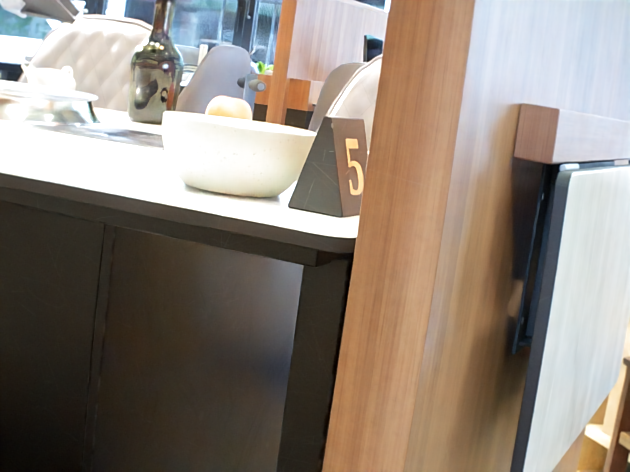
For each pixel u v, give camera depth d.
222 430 1.296
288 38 4.089
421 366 0.721
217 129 0.833
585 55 1.062
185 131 0.844
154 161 1.054
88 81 2.204
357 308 0.734
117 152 1.096
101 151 1.084
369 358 0.733
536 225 0.963
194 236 0.885
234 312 1.269
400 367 0.726
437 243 0.710
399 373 0.726
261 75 4.176
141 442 1.124
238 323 1.284
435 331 0.736
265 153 0.840
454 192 0.717
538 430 0.885
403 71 0.709
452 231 0.729
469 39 0.691
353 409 0.741
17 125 1.247
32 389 1.064
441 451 0.814
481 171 0.770
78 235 1.028
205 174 0.850
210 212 0.759
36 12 1.606
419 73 0.705
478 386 0.884
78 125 1.335
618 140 1.144
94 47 2.210
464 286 0.784
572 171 0.863
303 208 0.830
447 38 0.696
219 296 1.228
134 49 2.174
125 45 2.185
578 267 0.928
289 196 0.913
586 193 0.906
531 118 0.839
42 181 0.812
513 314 0.955
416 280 0.717
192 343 1.189
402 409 0.727
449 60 0.697
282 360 1.421
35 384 1.062
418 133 0.709
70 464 1.053
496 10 0.736
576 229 0.888
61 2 1.678
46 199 0.939
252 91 3.234
